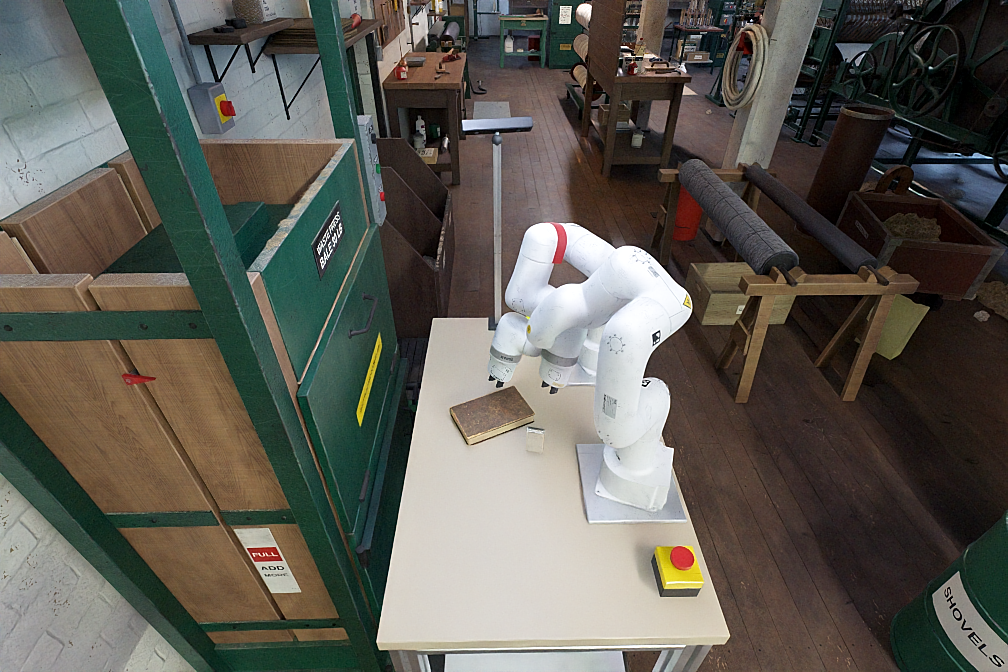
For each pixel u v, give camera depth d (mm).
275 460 842
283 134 2154
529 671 1322
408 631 848
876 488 2065
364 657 1357
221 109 1525
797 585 1745
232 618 1302
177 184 551
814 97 5577
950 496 2037
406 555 955
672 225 3396
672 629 854
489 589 905
